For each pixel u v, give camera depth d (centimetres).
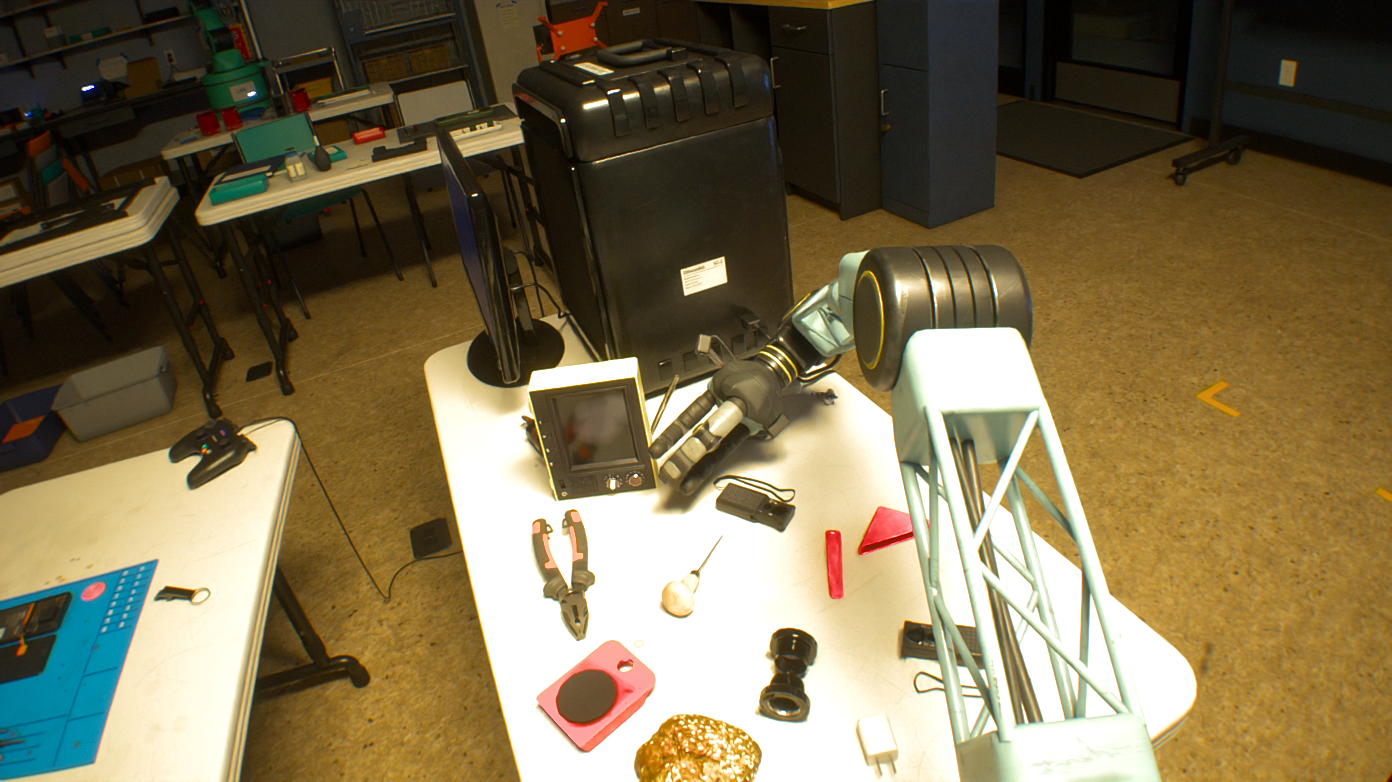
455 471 114.8
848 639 78.2
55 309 398.0
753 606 84.2
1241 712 116.2
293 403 264.7
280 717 147.5
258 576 99.8
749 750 66.4
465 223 125.0
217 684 83.2
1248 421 180.5
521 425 123.2
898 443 54.9
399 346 292.4
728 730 67.7
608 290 113.0
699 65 105.9
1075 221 300.7
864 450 105.0
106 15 526.7
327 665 148.3
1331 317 212.2
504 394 132.5
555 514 102.8
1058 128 406.0
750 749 66.5
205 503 115.9
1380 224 257.2
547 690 75.8
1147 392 198.5
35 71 519.1
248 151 341.9
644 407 100.7
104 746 76.0
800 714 69.7
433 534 192.7
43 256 220.4
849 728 69.2
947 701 45.3
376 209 465.4
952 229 311.7
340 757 137.9
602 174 104.9
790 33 326.7
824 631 79.7
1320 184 296.3
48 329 371.4
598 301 114.8
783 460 105.7
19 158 534.2
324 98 420.2
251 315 343.7
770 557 90.3
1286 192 294.6
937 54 284.6
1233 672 123.3
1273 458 167.5
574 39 431.7
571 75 112.3
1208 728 115.4
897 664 74.5
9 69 511.0
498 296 113.0
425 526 196.0
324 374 280.9
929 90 289.1
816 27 307.3
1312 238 257.0
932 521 49.6
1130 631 72.4
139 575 101.6
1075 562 153.6
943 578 83.2
